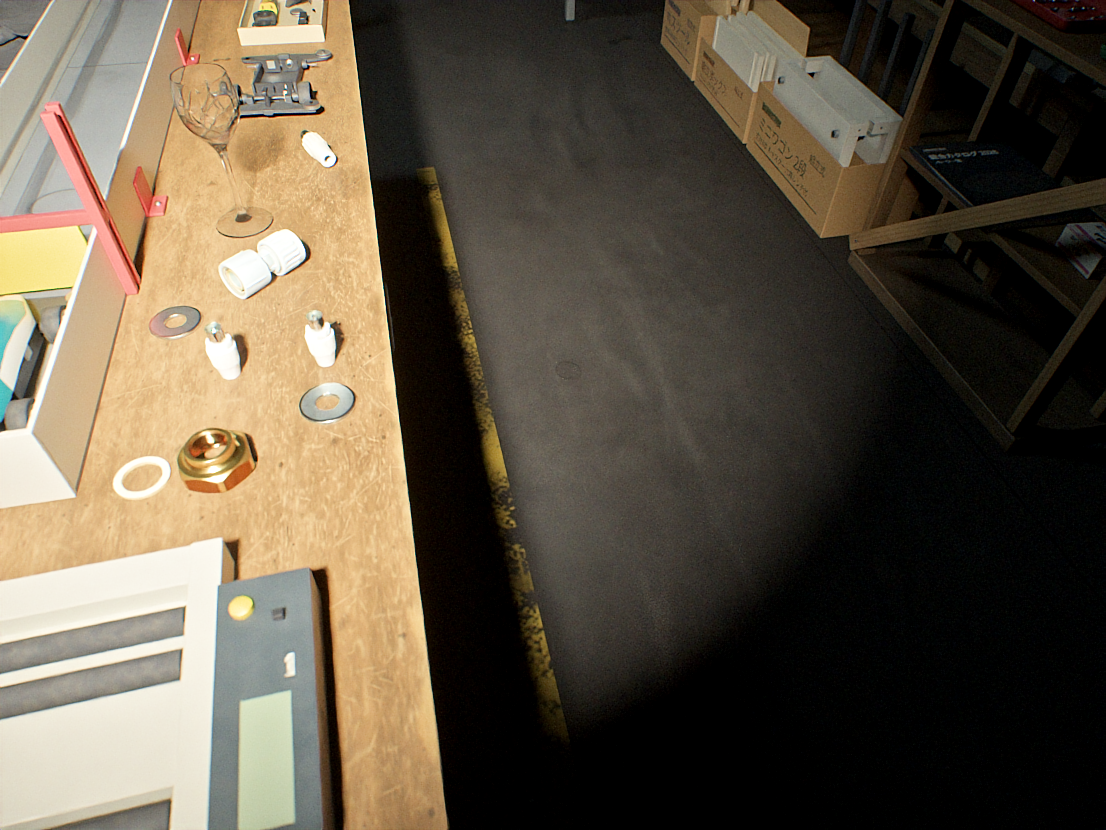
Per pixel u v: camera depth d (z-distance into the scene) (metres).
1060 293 1.250
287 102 0.732
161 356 0.502
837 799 0.998
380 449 0.449
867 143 1.860
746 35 2.226
